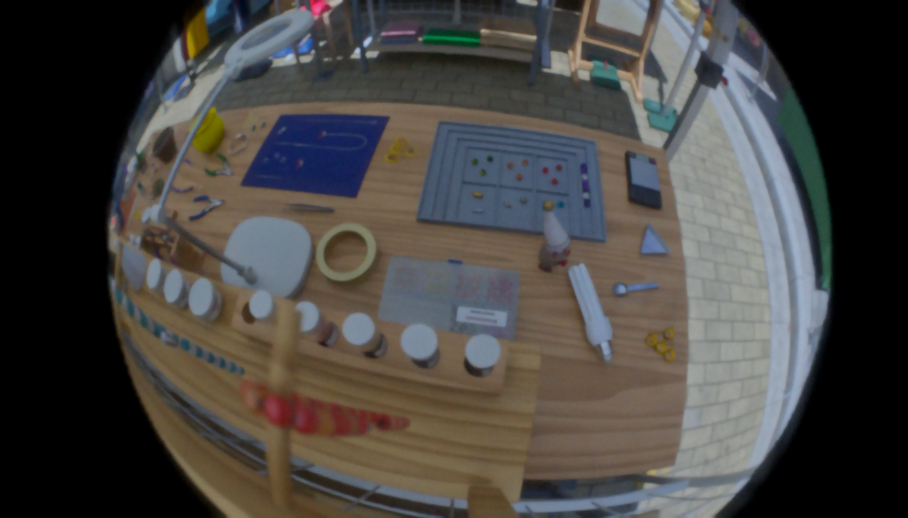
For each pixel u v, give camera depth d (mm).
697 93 631
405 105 778
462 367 307
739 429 1073
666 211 675
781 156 1793
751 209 1642
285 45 395
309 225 635
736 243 1527
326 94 1887
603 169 713
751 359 1243
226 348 333
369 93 1878
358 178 679
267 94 1934
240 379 319
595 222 646
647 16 1490
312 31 1619
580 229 639
